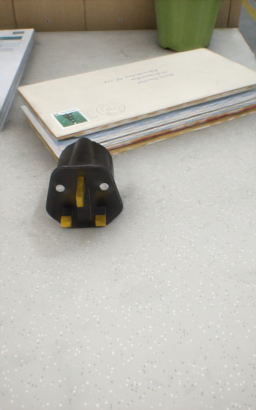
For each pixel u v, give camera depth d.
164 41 0.552
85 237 0.274
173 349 0.207
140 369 0.199
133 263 0.254
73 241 0.271
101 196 0.264
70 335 0.215
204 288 0.236
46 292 0.238
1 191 0.317
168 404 0.185
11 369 0.201
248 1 4.541
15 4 0.631
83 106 0.352
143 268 0.250
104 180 0.256
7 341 0.214
